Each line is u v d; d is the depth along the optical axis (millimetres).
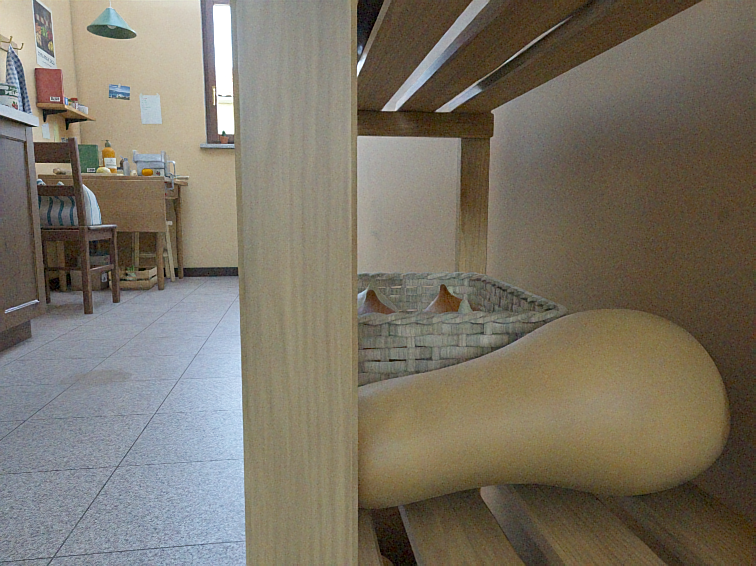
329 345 174
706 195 359
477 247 694
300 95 163
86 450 1271
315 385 175
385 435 273
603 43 388
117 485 1110
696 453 274
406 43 386
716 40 350
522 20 340
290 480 178
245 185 165
